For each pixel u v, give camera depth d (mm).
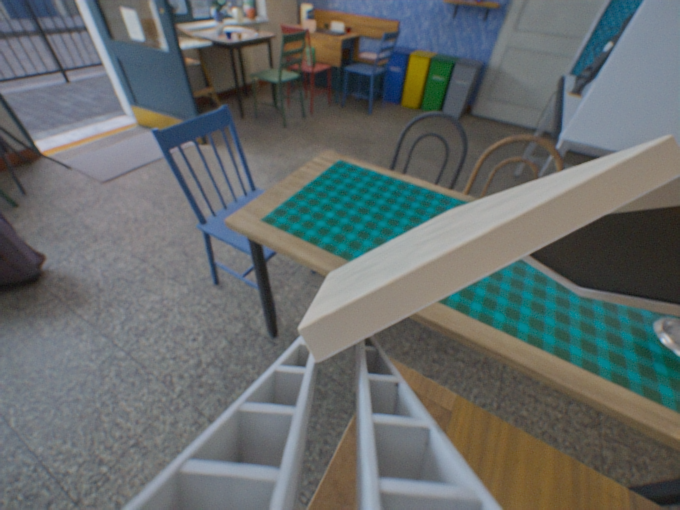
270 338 1428
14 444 1066
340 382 1298
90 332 1392
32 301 1493
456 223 138
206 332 1430
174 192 2249
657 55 1045
